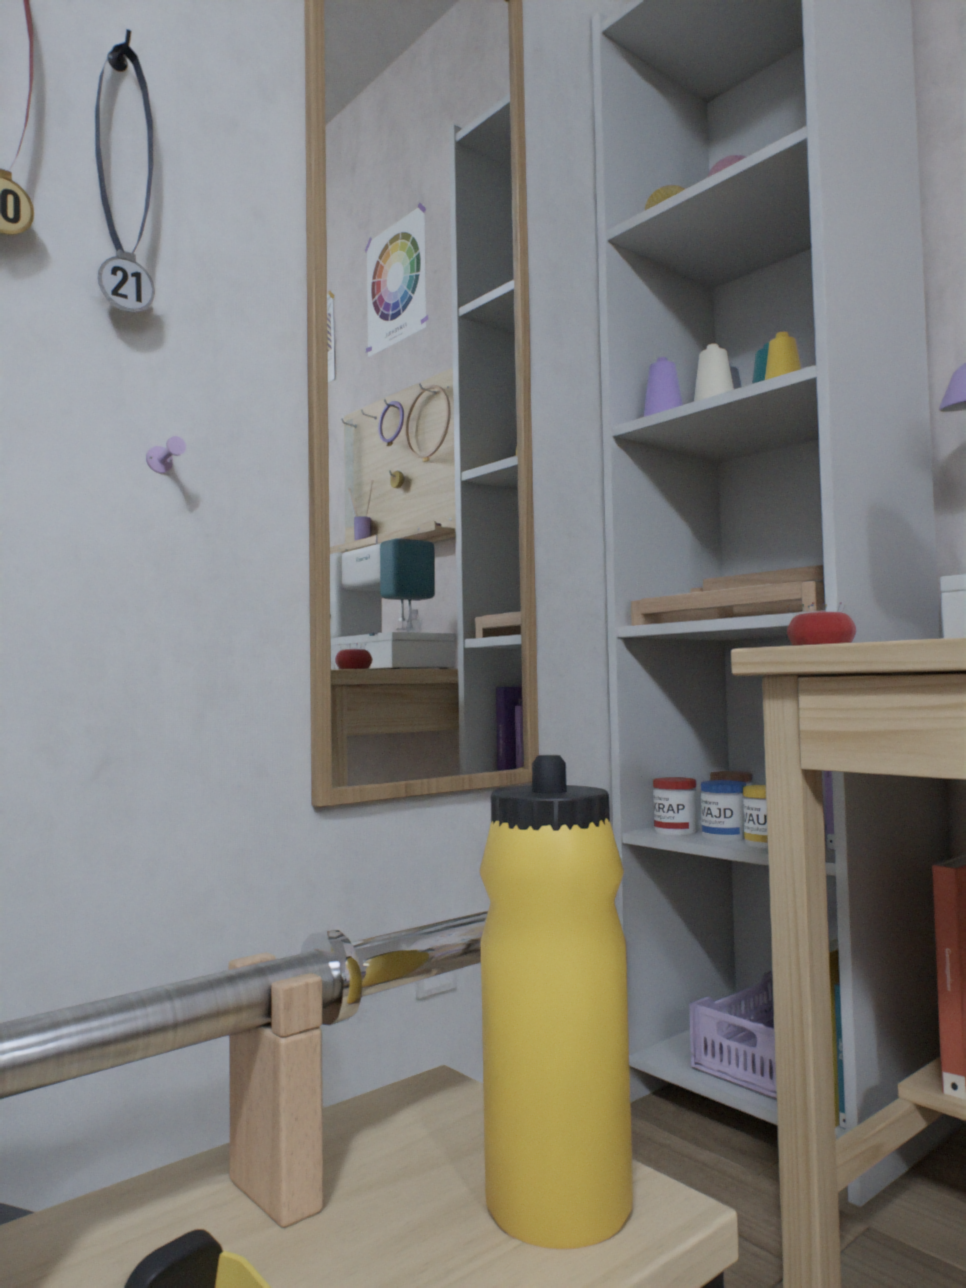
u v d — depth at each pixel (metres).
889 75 1.437
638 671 1.583
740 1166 1.310
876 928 1.267
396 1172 0.483
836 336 1.281
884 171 1.407
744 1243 1.130
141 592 1.054
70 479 1.009
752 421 1.493
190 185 1.119
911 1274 1.065
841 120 1.324
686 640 1.676
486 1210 0.446
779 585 1.328
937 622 1.447
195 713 1.089
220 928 1.095
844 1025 1.224
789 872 0.984
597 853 0.431
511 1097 0.423
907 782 1.351
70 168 1.027
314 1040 0.448
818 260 1.275
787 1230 0.978
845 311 1.302
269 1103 0.444
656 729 1.606
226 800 1.108
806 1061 0.965
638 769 1.569
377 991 0.494
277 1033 0.439
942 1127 1.367
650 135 1.685
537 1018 0.418
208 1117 1.073
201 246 1.125
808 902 0.972
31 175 0.999
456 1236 0.426
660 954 1.582
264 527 1.160
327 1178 0.478
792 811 0.983
